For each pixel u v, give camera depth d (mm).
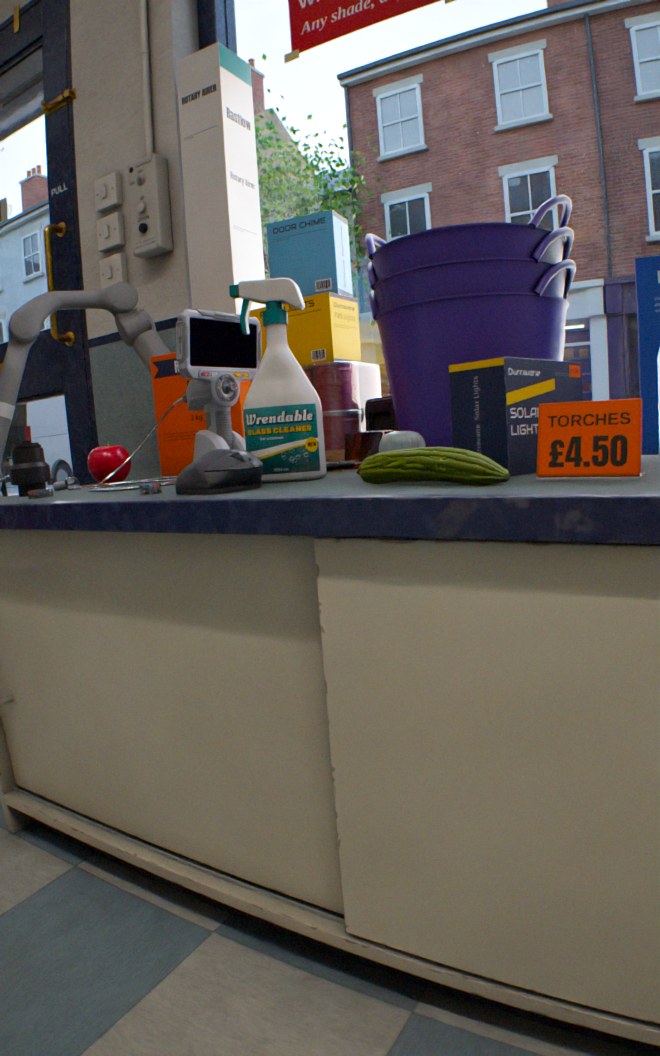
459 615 554
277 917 749
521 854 566
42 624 918
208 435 987
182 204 1468
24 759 1031
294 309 1263
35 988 715
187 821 837
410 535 546
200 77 1298
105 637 845
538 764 542
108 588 821
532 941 577
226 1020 672
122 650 832
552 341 894
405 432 776
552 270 853
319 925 723
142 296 1580
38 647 936
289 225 1242
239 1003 697
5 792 1051
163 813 860
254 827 772
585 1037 608
